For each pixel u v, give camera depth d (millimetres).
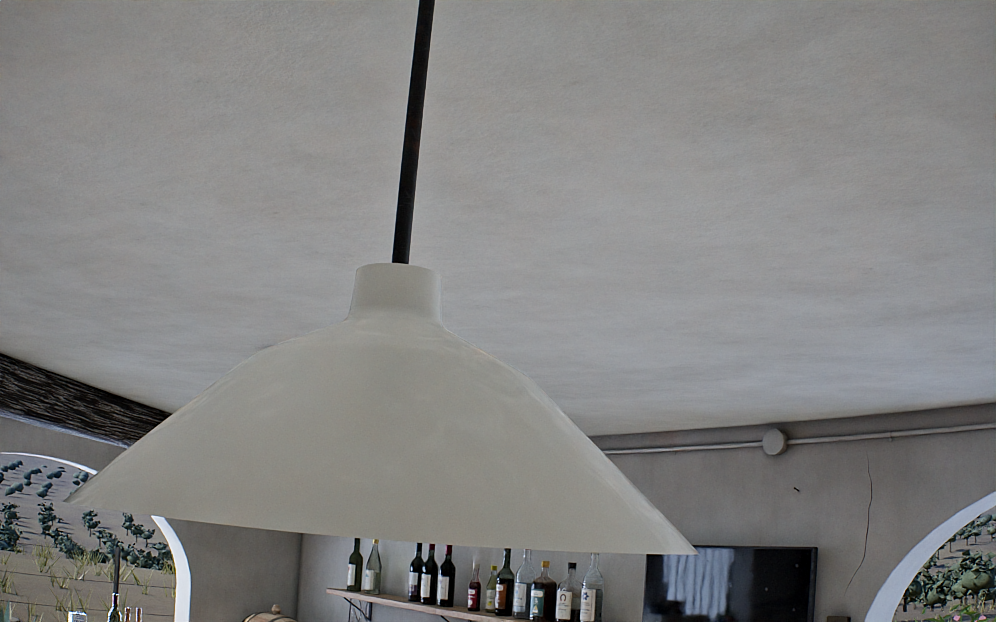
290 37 865
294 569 5536
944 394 2552
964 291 1531
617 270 1567
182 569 5178
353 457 385
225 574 5241
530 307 1851
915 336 1881
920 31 759
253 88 975
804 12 759
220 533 5261
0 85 959
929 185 1098
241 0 798
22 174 1245
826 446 3109
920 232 1266
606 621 3697
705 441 3510
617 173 1157
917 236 1284
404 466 385
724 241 1381
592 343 2142
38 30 840
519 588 3890
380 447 393
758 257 1444
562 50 868
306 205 1340
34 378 3126
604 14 799
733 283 1595
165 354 2669
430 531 356
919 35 766
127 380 3288
